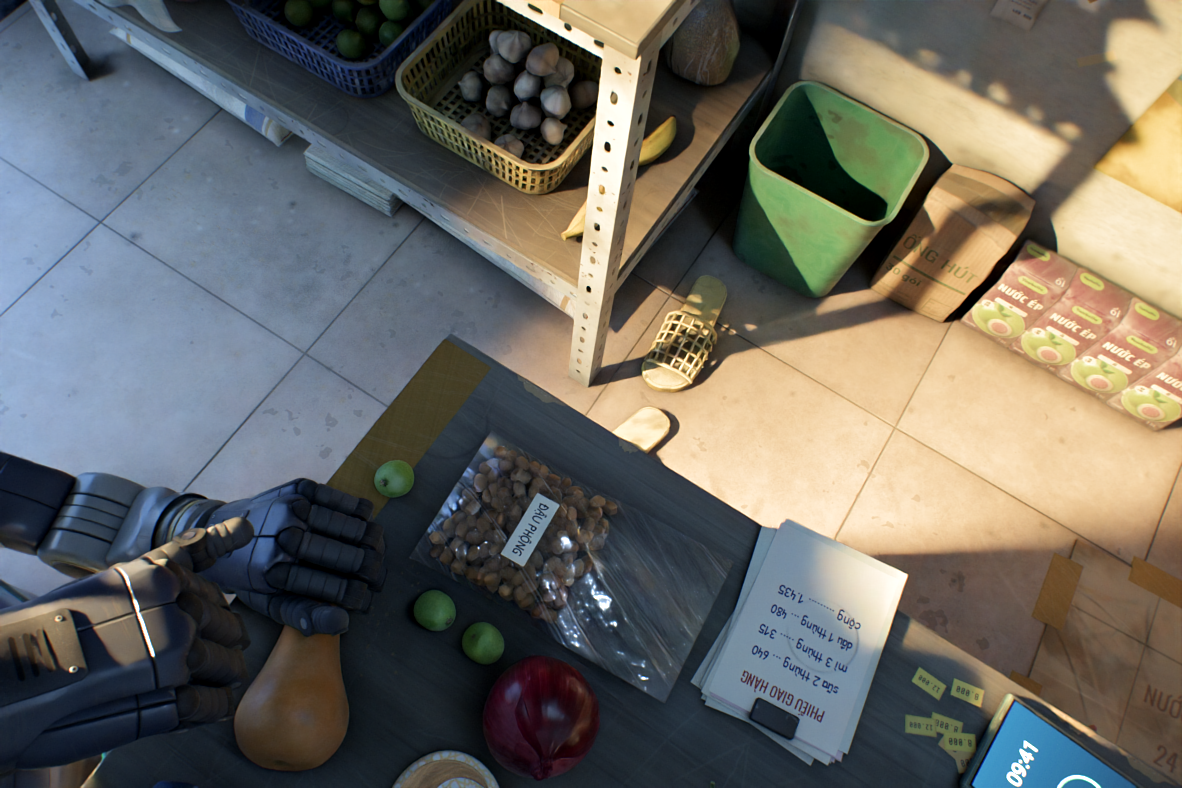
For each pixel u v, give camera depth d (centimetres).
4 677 36.3
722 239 168.6
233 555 58.2
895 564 146.9
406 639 63.0
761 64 146.2
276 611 57.1
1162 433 159.8
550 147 136.4
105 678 37.9
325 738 55.2
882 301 166.0
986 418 158.3
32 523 63.6
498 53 134.8
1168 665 143.4
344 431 148.6
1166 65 116.9
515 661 62.9
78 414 146.3
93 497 64.7
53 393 147.3
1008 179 144.3
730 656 63.5
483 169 134.3
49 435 144.6
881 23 134.9
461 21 145.0
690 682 63.3
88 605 39.3
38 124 167.0
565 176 134.1
